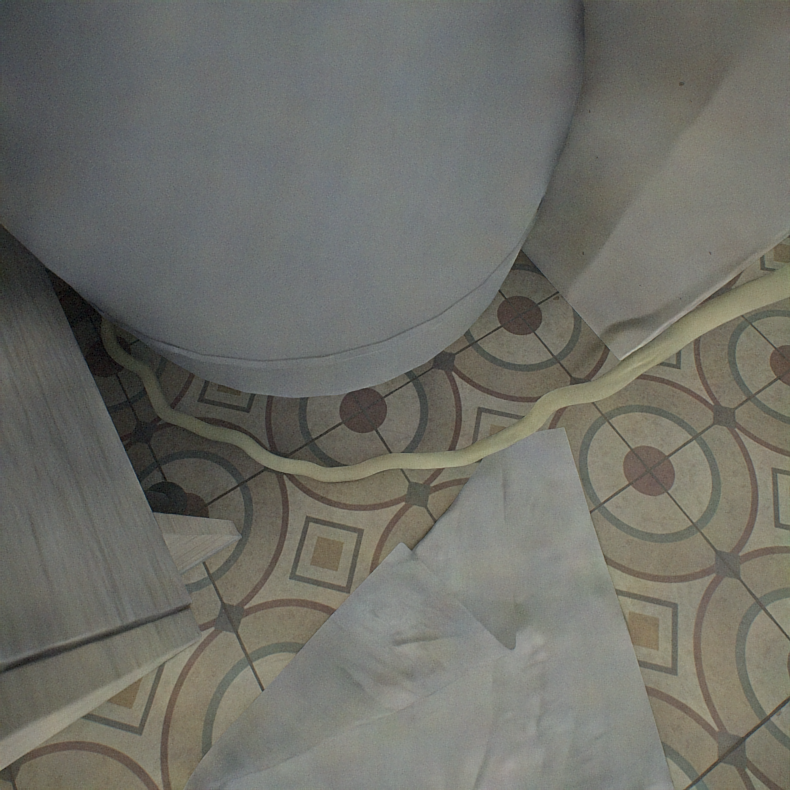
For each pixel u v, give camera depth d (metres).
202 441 0.446
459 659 0.368
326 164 0.168
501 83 0.183
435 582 0.394
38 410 0.225
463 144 0.183
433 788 0.350
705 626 0.385
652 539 0.409
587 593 0.394
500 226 0.220
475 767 0.354
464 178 0.189
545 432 0.441
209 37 0.144
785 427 0.441
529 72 0.191
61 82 0.156
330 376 0.287
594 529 0.411
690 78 0.269
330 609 0.394
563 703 0.367
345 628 0.382
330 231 0.180
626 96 0.309
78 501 0.214
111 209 0.176
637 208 0.349
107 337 0.468
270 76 0.151
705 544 0.407
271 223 0.175
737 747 0.357
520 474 0.428
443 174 0.184
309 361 0.256
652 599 0.393
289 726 0.353
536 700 0.368
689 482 0.425
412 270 0.205
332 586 0.400
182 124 0.156
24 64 0.157
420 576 0.393
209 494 0.428
